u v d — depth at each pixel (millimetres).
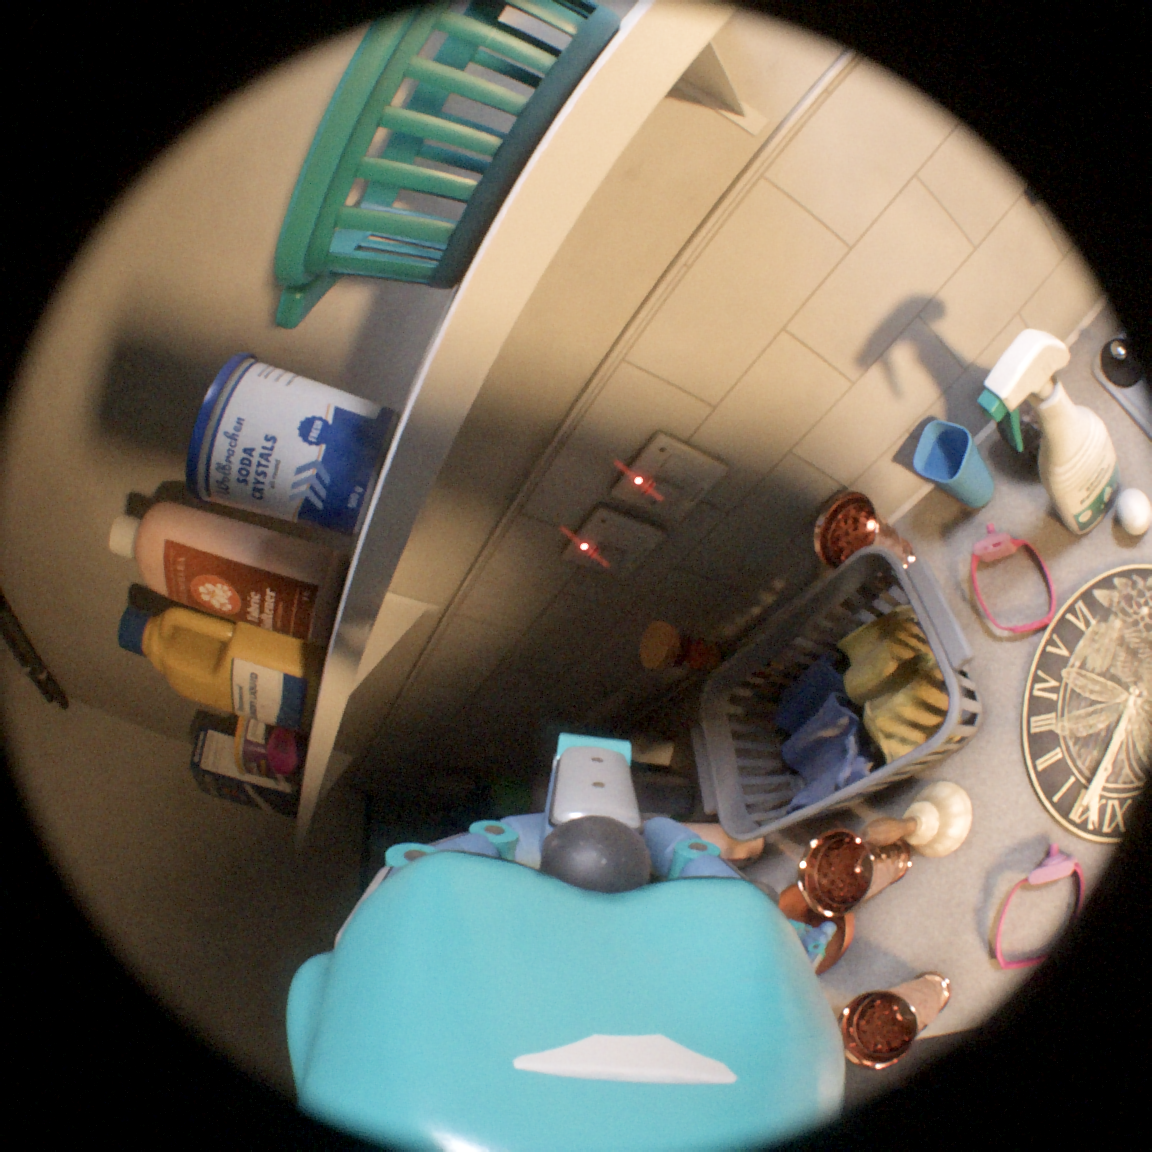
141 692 899
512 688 855
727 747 590
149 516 362
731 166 293
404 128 140
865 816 501
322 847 1189
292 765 654
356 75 110
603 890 60
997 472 451
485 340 174
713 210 320
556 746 1063
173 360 369
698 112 258
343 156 143
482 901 52
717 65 164
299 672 537
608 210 326
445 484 532
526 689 860
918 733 445
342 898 1129
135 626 485
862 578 487
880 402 453
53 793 785
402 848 113
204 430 256
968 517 482
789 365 426
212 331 358
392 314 382
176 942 793
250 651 514
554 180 129
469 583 643
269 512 312
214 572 391
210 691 528
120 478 462
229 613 430
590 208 325
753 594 691
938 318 371
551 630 729
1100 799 255
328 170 142
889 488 545
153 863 885
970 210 275
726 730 606
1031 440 366
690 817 760
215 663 525
